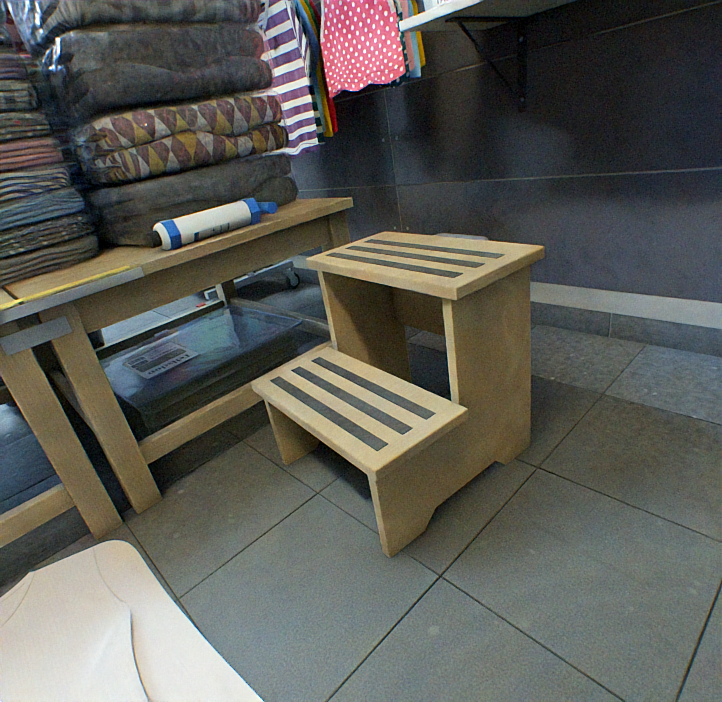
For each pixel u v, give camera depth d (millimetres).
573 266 1245
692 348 1114
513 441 879
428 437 685
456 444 768
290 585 729
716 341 1070
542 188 1219
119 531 905
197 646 659
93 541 892
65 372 811
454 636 613
